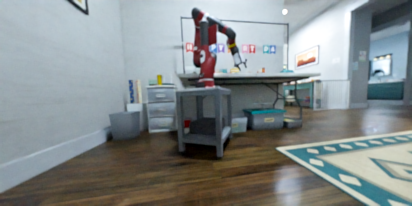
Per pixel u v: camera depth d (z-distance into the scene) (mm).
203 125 987
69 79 1017
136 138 1423
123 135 1367
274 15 2190
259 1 2127
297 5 3366
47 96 860
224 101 2153
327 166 738
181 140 977
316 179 636
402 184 576
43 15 860
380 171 674
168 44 1938
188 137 983
